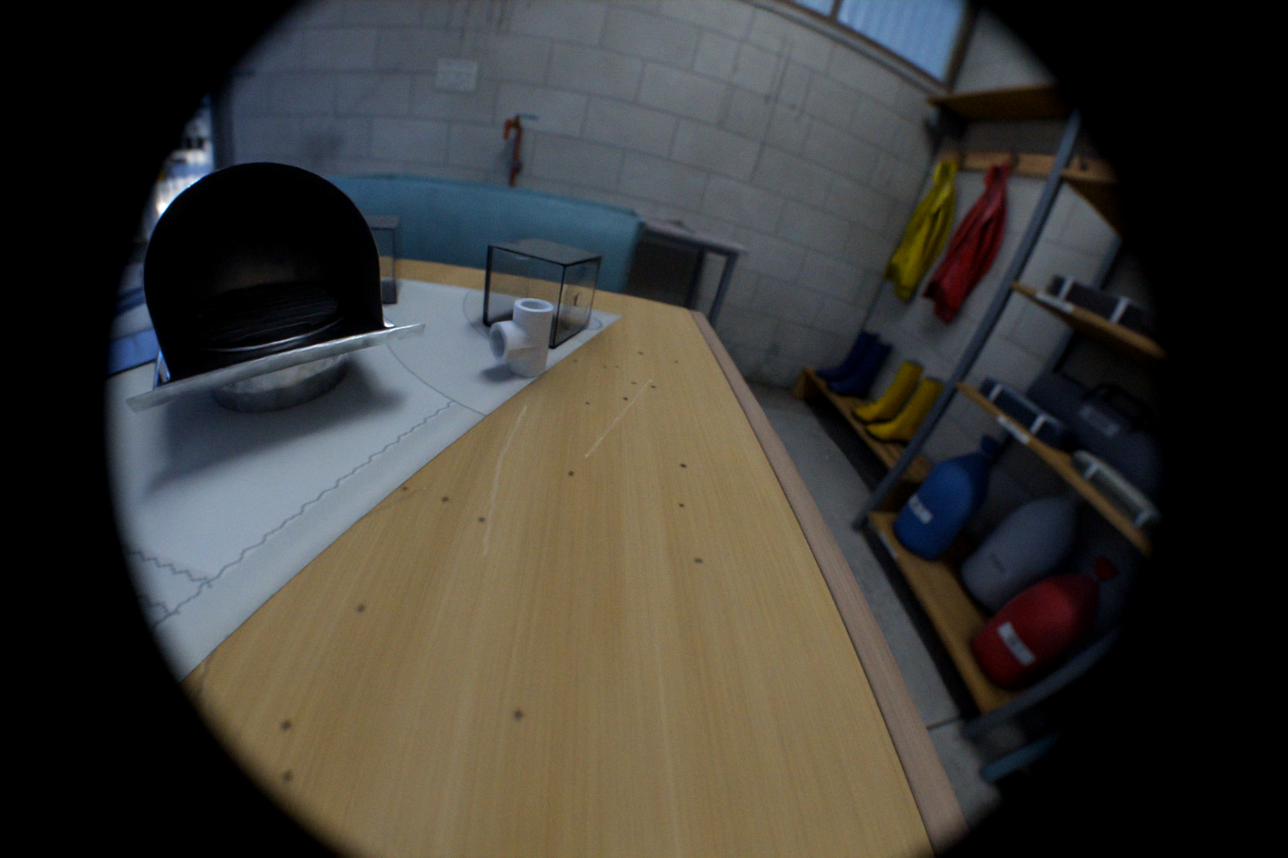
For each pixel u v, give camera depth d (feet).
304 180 0.472
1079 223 3.147
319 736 0.260
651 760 0.333
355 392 0.720
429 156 5.351
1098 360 2.984
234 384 0.535
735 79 5.009
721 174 5.864
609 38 4.608
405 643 0.373
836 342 7.696
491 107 5.049
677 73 4.951
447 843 0.225
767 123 5.398
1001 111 3.873
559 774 0.304
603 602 0.491
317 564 0.410
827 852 0.261
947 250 4.941
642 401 0.969
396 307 1.117
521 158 5.545
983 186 4.590
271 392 0.584
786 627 0.510
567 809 0.277
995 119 4.181
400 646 0.368
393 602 0.408
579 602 0.483
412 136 5.132
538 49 4.623
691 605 0.516
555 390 0.918
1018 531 3.110
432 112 4.969
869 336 6.702
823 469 5.846
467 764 0.289
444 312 1.159
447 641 0.391
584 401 0.906
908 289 5.943
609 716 0.367
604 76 4.933
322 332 0.611
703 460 0.818
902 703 0.420
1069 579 2.244
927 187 5.797
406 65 4.491
